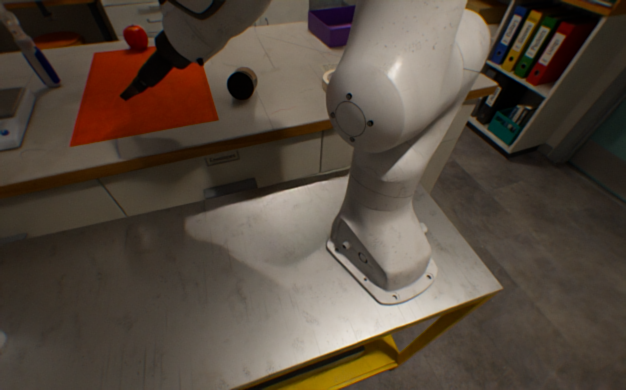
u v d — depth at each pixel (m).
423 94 0.255
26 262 0.524
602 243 1.526
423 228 0.525
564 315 1.270
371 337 0.455
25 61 0.808
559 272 1.408
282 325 0.463
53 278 0.505
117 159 0.553
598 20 1.526
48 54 0.840
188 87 0.734
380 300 0.485
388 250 0.463
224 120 0.646
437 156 0.967
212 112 0.664
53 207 0.586
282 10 2.119
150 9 1.838
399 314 0.479
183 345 0.440
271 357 0.432
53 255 0.534
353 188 0.452
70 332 0.448
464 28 0.302
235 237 0.570
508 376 1.110
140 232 0.572
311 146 0.723
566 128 1.835
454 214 1.630
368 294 0.500
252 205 0.625
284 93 0.729
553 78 1.676
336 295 0.498
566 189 1.784
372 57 0.246
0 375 0.409
